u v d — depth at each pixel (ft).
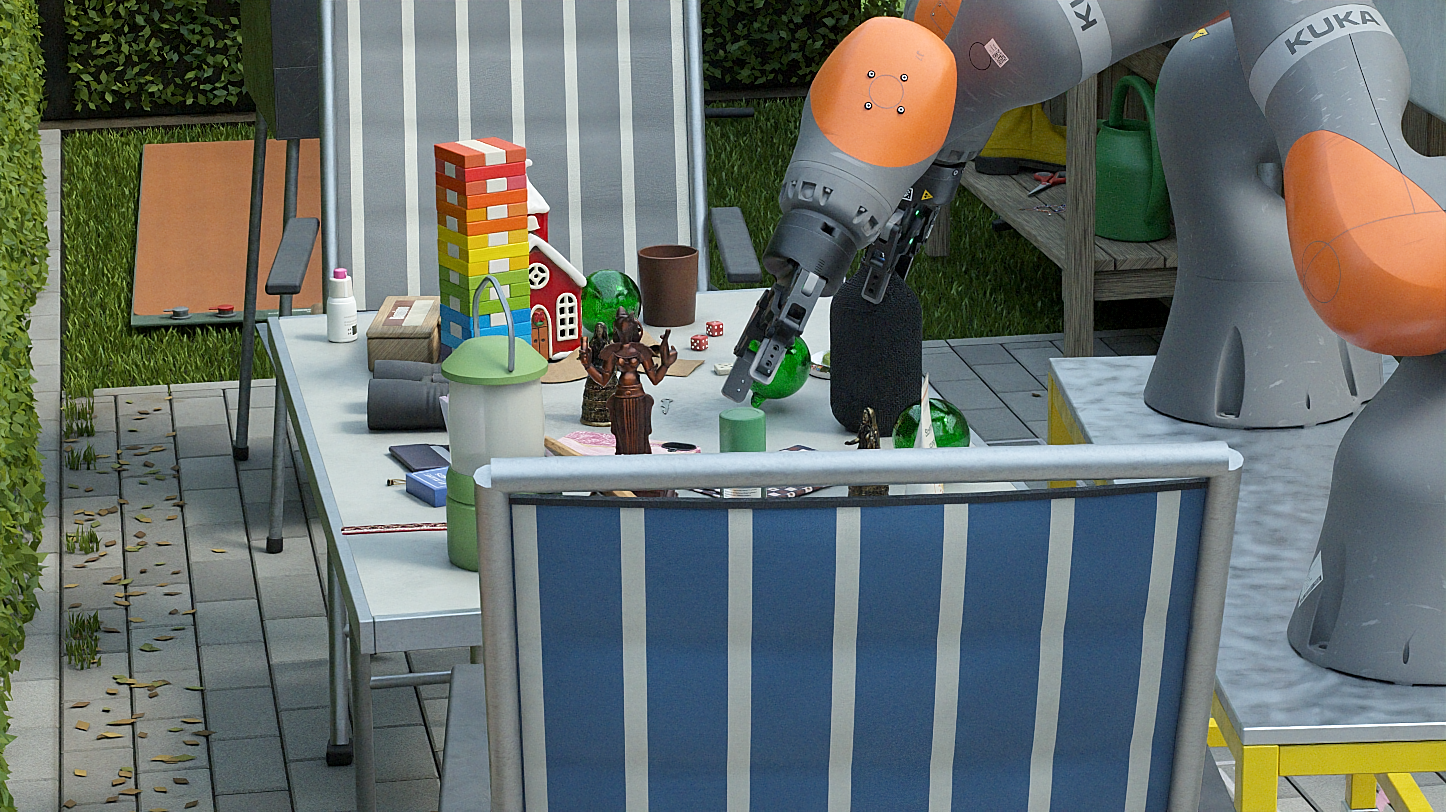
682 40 16.239
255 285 19.919
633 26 16.249
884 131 10.379
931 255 24.878
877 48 10.429
